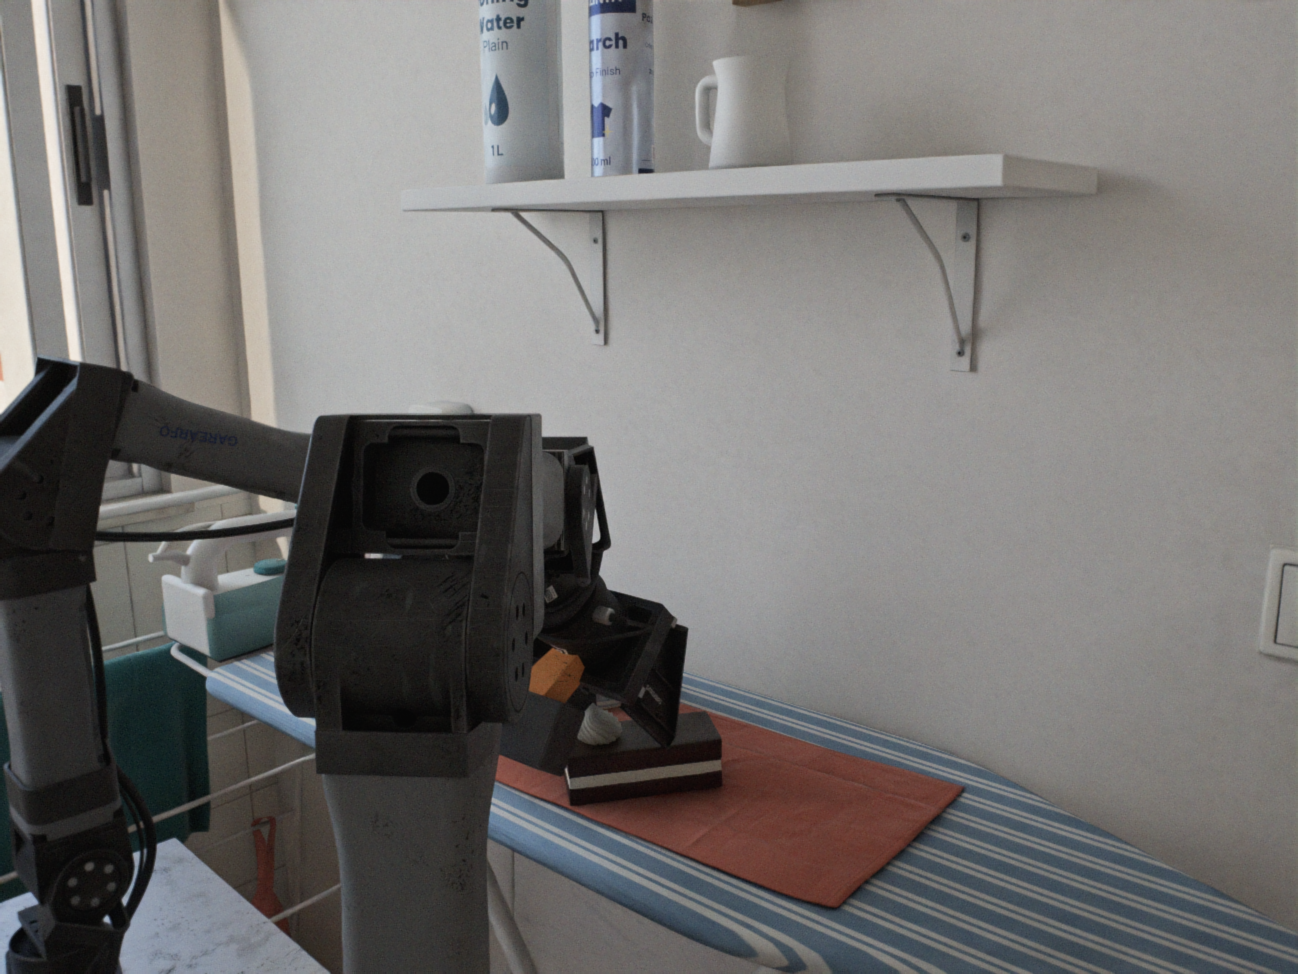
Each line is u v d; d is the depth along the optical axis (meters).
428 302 1.313
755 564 1.060
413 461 0.461
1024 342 0.850
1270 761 0.783
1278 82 0.707
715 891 0.726
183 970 0.806
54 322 1.453
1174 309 0.774
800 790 0.852
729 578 1.084
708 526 1.090
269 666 1.123
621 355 1.126
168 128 1.499
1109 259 0.798
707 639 1.116
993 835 0.789
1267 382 0.743
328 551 0.444
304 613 0.401
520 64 0.988
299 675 0.400
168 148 1.503
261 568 1.228
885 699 0.990
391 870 0.409
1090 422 0.827
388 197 1.329
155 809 1.316
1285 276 0.724
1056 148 0.808
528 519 0.442
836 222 0.939
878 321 0.929
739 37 0.969
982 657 0.920
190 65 1.510
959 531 0.914
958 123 0.854
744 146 0.836
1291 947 0.653
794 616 1.040
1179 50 0.742
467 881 0.415
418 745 0.399
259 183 1.509
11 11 1.358
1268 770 0.785
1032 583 0.880
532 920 1.391
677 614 1.137
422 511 0.460
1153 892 0.714
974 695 0.931
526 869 1.380
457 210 1.052
